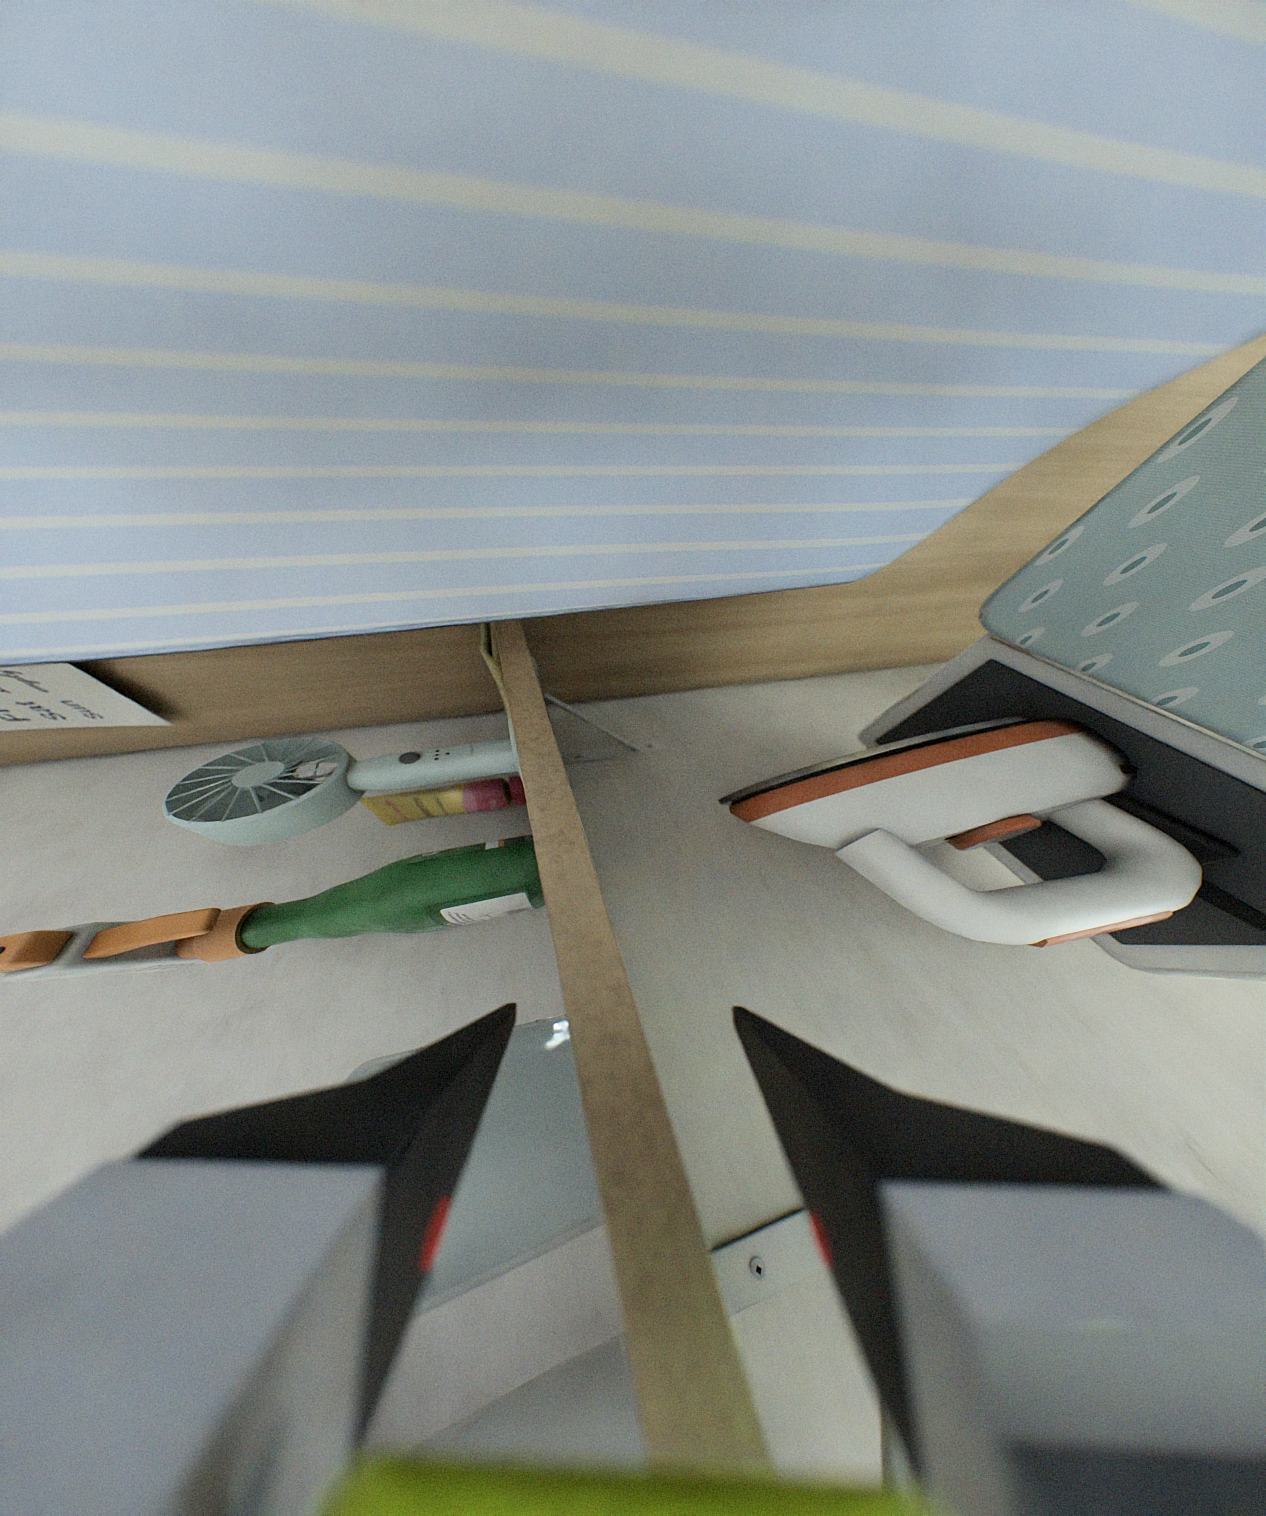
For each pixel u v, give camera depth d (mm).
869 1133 50
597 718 441
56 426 67
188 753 370
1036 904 169
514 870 182
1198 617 180
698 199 51
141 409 67
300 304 56
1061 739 223
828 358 75
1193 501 175
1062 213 58
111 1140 181
